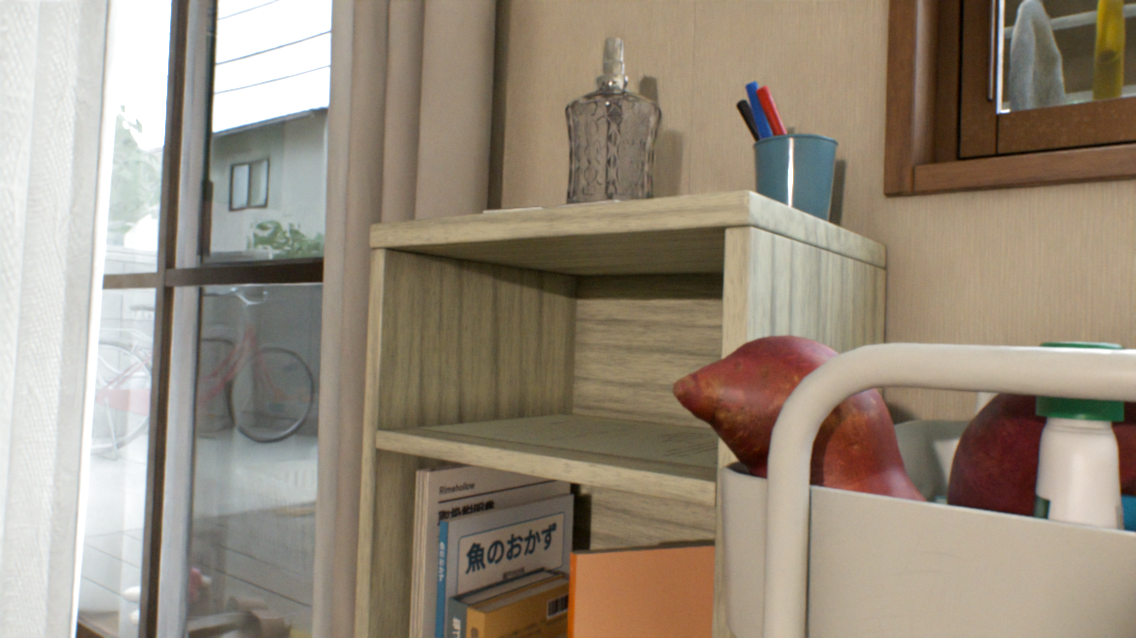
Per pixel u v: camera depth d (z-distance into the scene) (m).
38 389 1.635
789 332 0.532
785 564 0.303
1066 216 0.638
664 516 0.830
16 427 1.628
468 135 0.927
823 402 0.298
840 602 0.308
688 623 0.631
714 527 0.795
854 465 0.333
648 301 0.853
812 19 0.773
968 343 0.677
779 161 0.675
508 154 1.008
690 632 0.632
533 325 0.851
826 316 0.588
